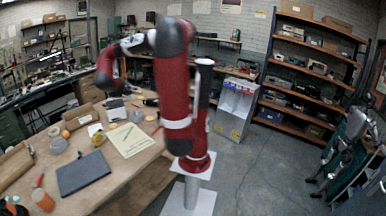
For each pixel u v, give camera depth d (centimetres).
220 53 283.4
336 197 104.0
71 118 96.2
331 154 118.7
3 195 28.3
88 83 219.9
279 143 214.0
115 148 78.6
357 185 81.9
